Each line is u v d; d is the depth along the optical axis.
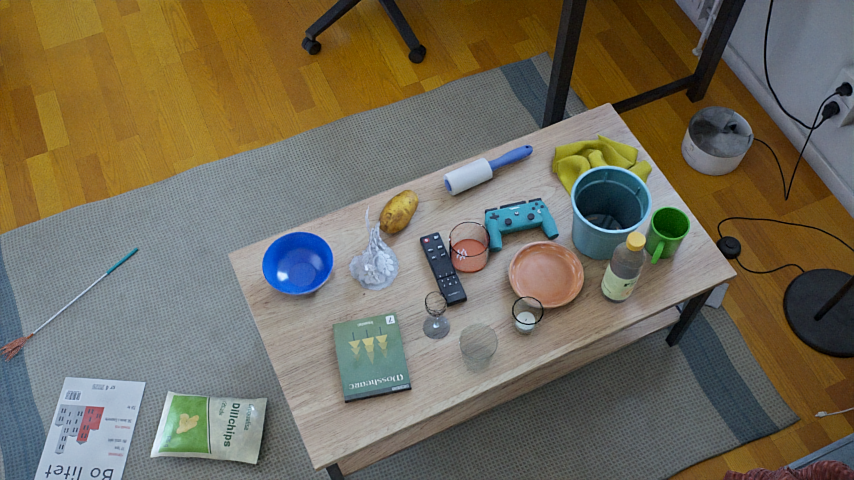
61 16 2.743
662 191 1.872
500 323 1.717
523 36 2.672
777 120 2.473
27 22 2.732
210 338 2.162
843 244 2.280
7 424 2.053
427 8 2.739
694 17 2.674
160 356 2.139
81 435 2.033
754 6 2.397
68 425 2.046
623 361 2.116
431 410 1.627
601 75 2.588
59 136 2.499
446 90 2.557
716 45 2.302
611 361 2.116
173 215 2.349
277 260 1.767
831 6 2.117
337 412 1.628
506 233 1.805
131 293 2.230
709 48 2.337
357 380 1.644
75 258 2.285
